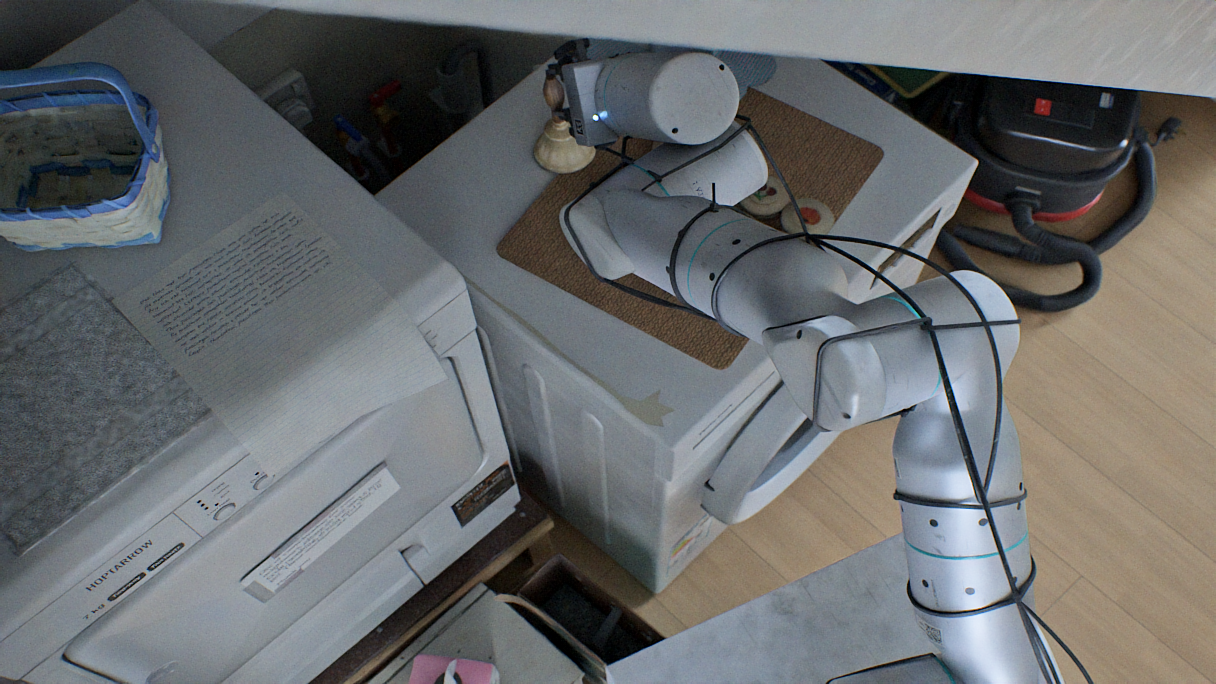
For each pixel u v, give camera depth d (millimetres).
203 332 1285
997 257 2607
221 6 1693
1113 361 2501
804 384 1047
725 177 1333
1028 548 1114
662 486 1699
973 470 958
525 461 2206
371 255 1323
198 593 1404
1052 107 2387
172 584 1347
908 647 1587
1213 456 2413
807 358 1029
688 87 1274
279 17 1779
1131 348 2513
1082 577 2313
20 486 1211
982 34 839
